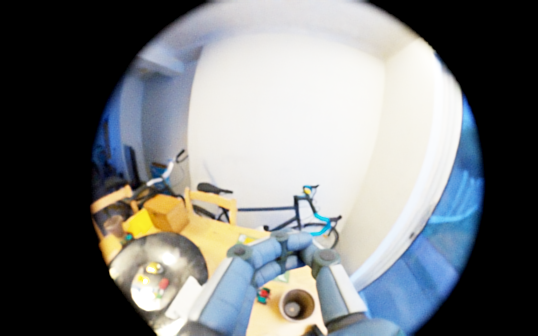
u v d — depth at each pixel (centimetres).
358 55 54.2
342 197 104.0
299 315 23.0
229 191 68.3
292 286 34.7
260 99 78.2
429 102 26.4
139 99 80.6
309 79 69.6
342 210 109.3
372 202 78.1
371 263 65.7
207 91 75.0
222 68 66.6
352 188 99.9
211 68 65.7
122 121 64.3
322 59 61.1
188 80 85.2
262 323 20.2
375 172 79.8
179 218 43.3
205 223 55.2
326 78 67.8
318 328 16.8
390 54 40.5
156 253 24.9
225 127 87.9
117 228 18.1
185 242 34.3
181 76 81.5
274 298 29.2
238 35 51.5
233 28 44.4
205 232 49.6
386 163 67.5
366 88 66.1
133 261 15.6
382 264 57.7
